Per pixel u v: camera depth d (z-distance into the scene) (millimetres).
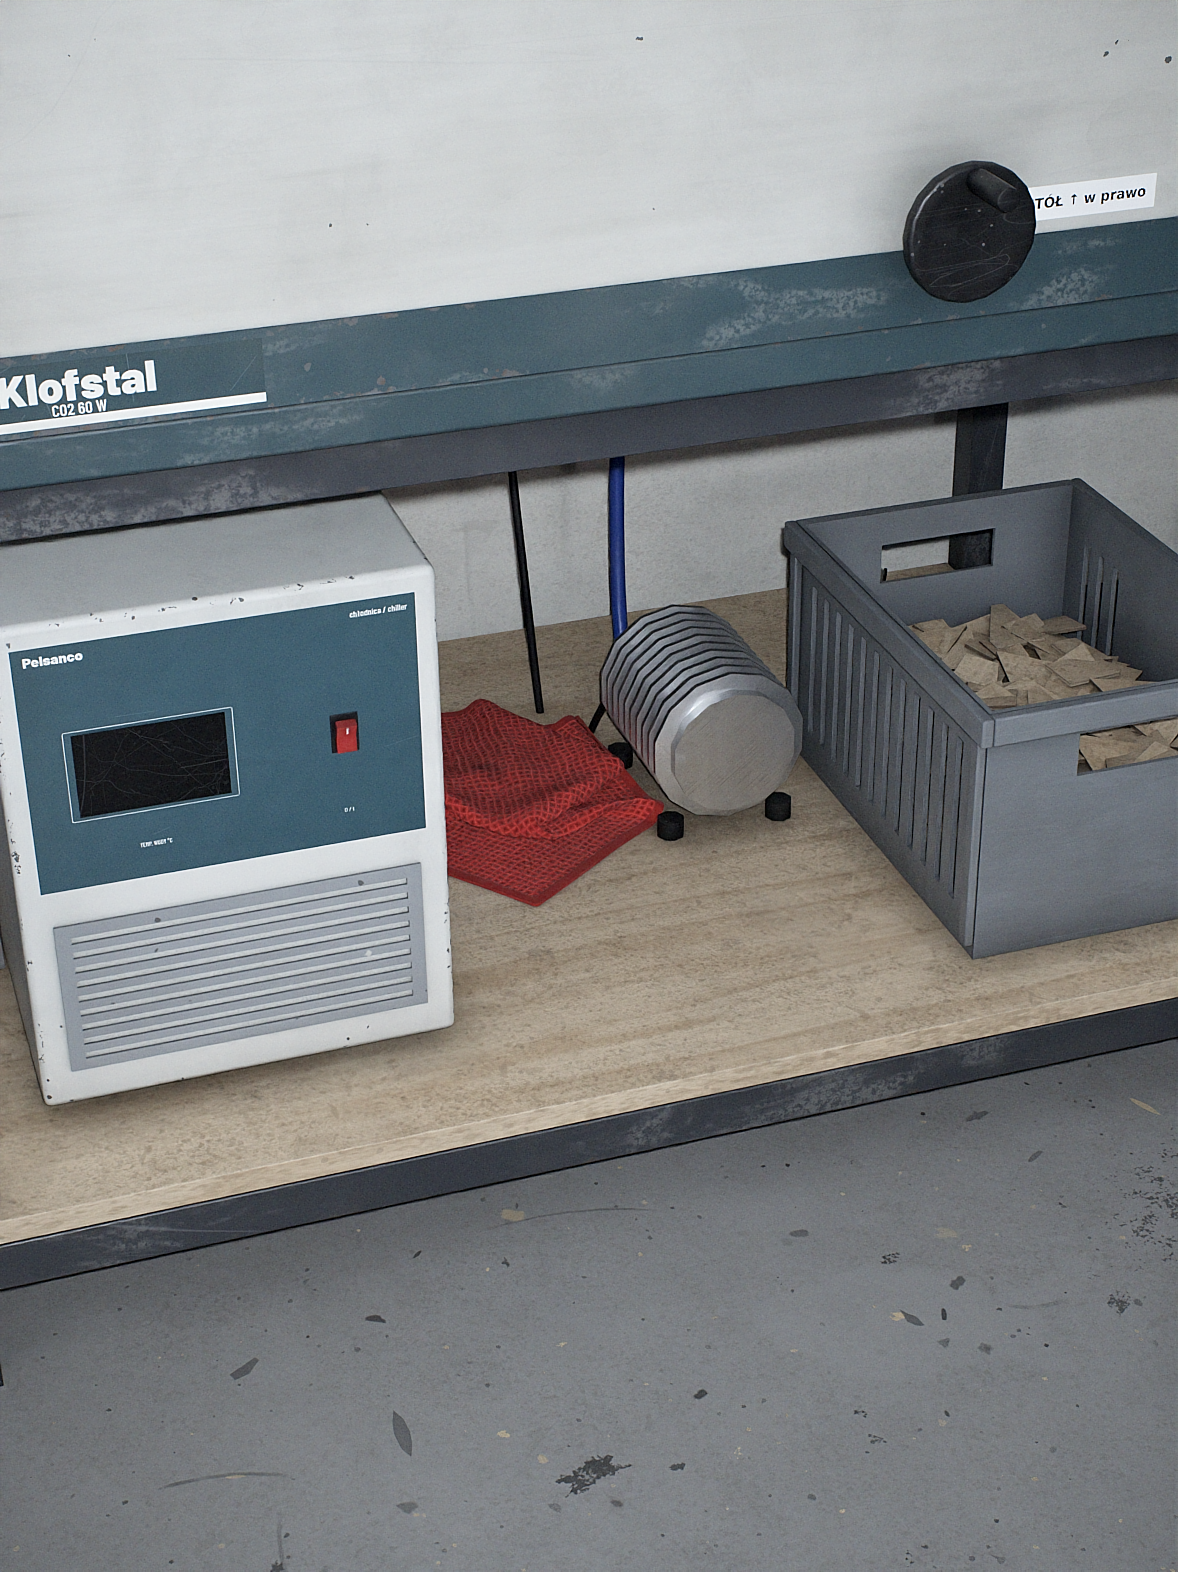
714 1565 1582
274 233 1402
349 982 1770
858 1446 1667
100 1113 1762
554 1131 1772
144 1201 1692
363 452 1499
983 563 2480
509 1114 1756
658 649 2078
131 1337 1763
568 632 2385
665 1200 1882
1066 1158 1920
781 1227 1855
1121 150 1541
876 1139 1942
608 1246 1839
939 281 1498
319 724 1673
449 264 1441
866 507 2523
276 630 1633
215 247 1396
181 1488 1642
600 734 2216
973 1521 1611
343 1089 1782
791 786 2136
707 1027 1841
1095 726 1836
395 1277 1813
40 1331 1769
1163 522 2643
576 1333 1761
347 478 1503
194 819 1677
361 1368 1734
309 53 1364
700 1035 1833
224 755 1660
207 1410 1702
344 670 1661
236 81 1359
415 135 1402
